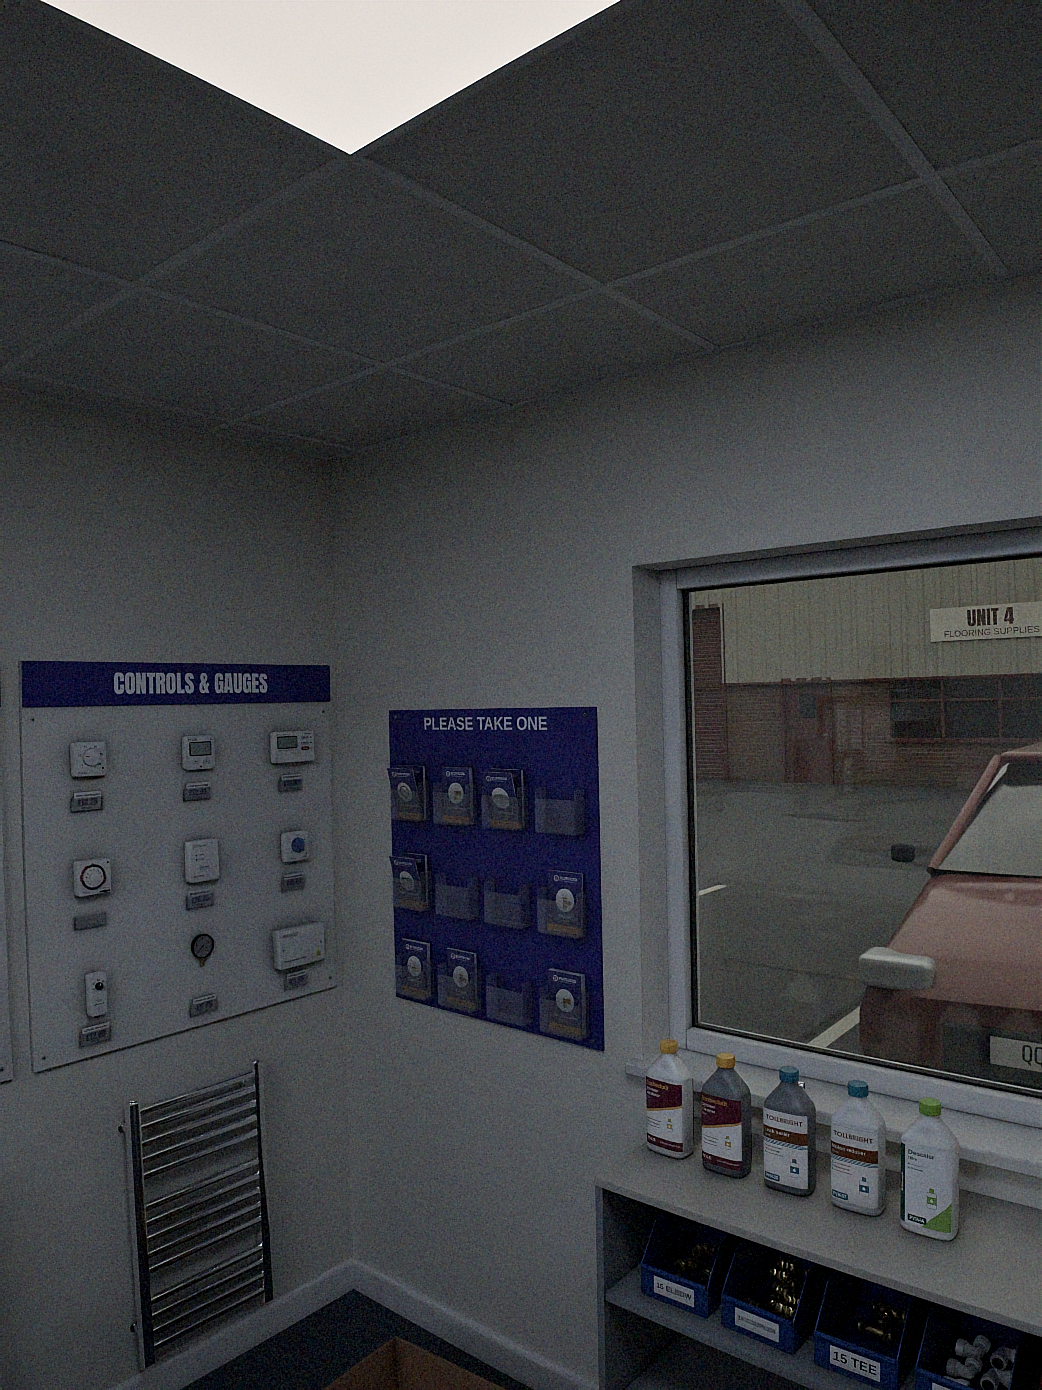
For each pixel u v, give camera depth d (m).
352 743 2.917
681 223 1.525
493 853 2.537
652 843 2.301
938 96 1.184
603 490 2.314
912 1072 1.985
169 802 2.506
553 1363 2.426
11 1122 2.179
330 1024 2.913
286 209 1.448
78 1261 2.282
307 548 2.895
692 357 2.134
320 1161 2.865
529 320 1.917
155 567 2.510
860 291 1.795
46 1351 2.207
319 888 2.875
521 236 1.561
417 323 1.918
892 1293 1.773
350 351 2.055
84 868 2.285
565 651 2.392
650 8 1.025
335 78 1.112
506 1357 2.516
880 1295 1.787
